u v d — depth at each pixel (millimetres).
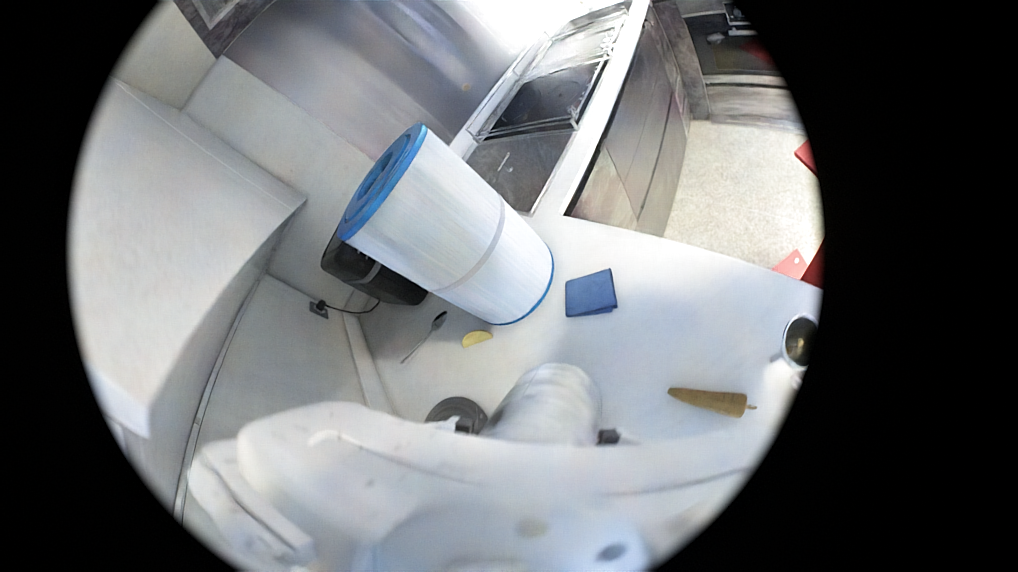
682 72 893
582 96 704
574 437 104
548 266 495
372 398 627
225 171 339
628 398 279
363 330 1021
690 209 1001
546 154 699
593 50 720
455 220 358
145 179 110
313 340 734
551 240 551
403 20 872
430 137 347
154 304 58
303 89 796
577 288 434
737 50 519
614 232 435
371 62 881
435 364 620
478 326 585
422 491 51
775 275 165
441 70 1022
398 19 862
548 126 769
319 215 964
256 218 257
